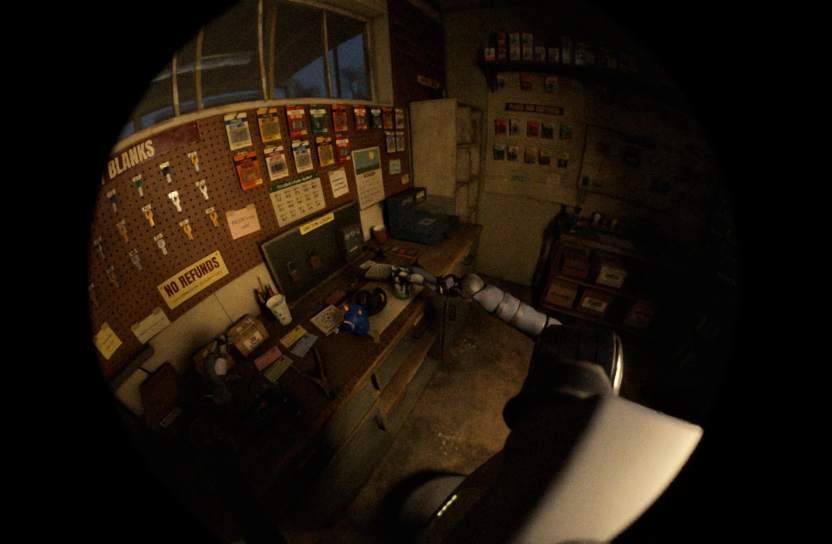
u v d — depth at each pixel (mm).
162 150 378
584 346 192
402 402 1323
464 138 1608
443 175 1544
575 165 1534
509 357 1665
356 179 1174
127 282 372
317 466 529
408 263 1162
